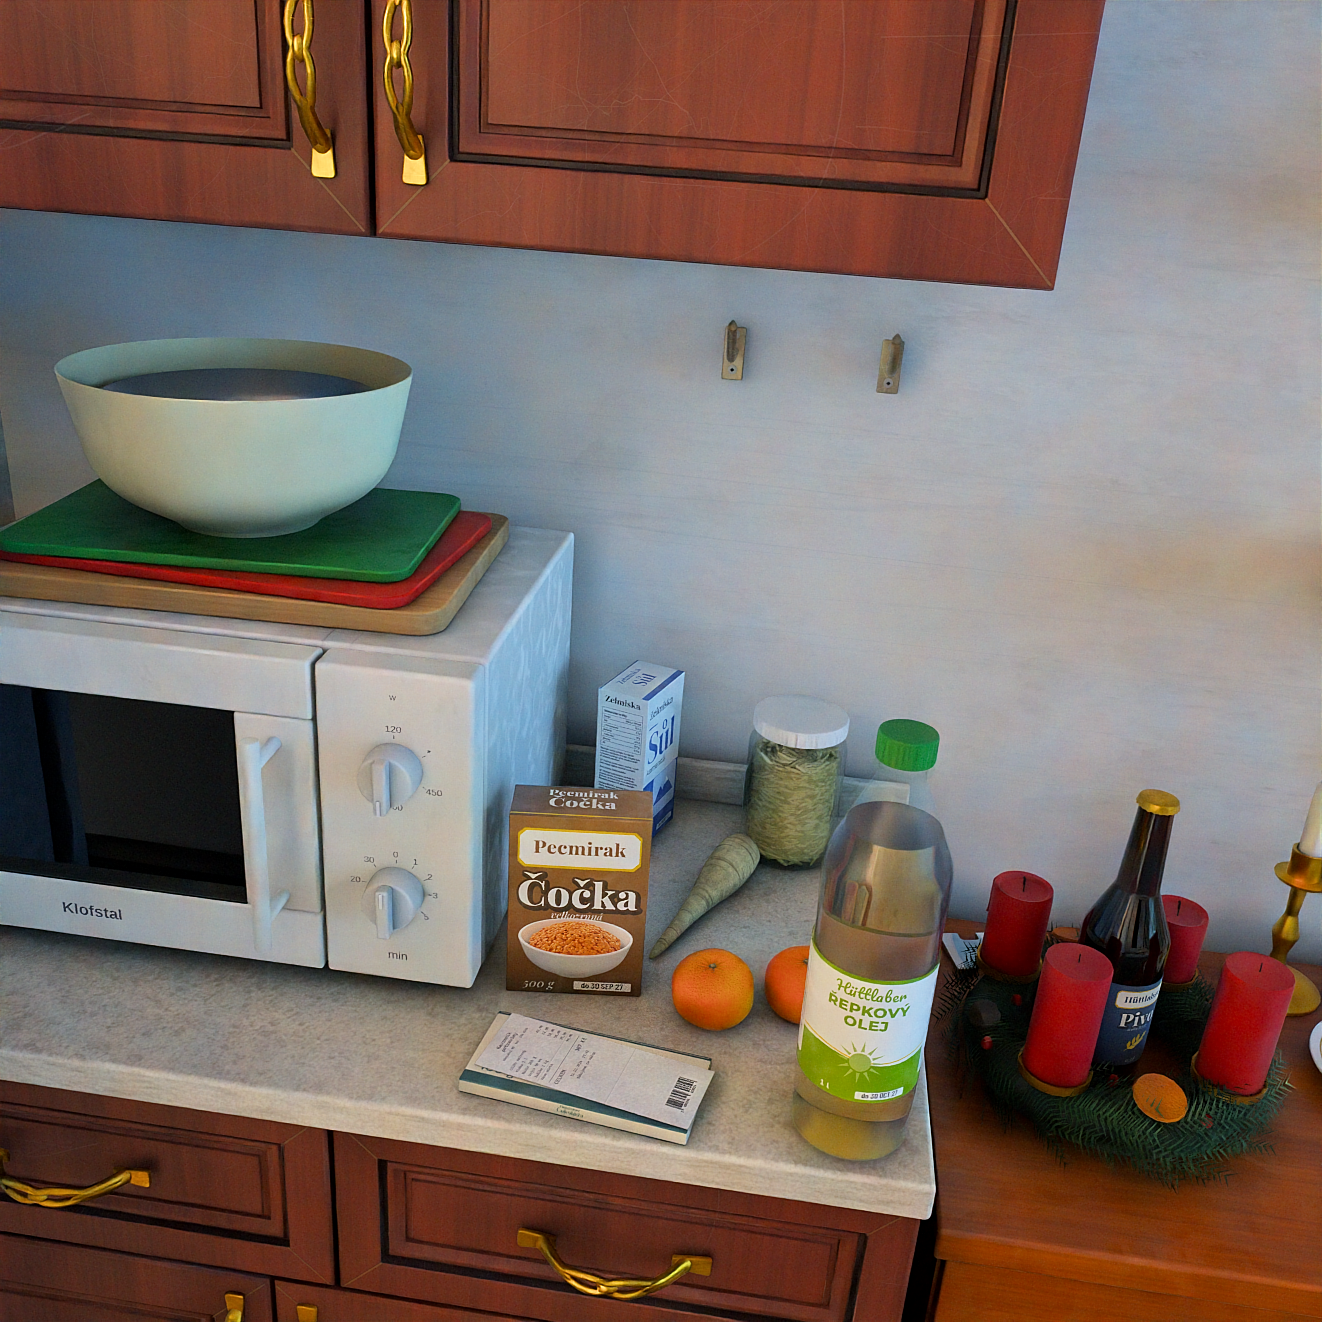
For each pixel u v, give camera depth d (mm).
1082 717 1172
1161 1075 951
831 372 1084
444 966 911
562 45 709
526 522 1172
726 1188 812
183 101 748
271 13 721
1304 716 1144
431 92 722
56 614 878
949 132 700
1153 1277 877
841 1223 834
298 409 849
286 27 688
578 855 894
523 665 967
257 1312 943
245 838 892
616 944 924
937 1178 932
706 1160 805
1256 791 1177
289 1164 881
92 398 845
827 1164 803
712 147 722
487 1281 898
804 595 1163
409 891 870
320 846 893
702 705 1219
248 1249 918
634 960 930
